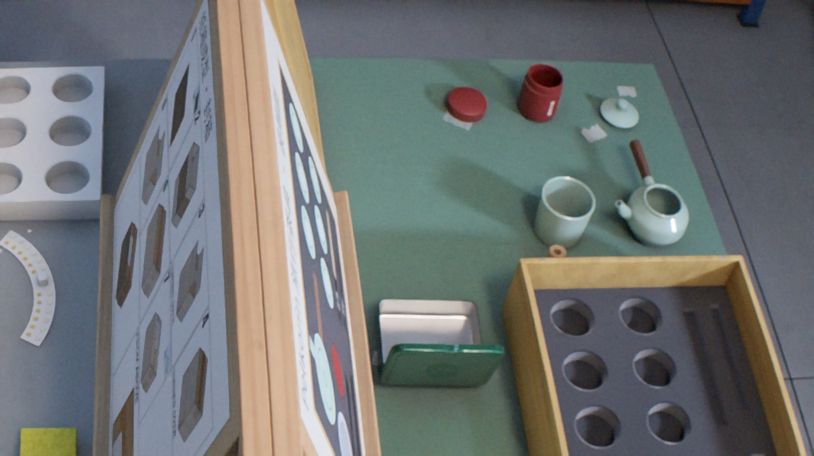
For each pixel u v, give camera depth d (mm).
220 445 759
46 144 1460
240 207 812
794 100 2622
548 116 1487
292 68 1166
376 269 1361
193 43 1026
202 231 892
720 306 1239
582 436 1171
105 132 1517
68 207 1411
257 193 819
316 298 930
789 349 2176
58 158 1444
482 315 1313
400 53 2756
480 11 2845
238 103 874
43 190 1413
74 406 1268
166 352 931
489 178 1440
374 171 1455
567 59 2728
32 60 2794
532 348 1192
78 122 1498
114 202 1244
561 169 1445
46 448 1211
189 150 974
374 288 1344
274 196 816
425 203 1419
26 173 1431
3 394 1282
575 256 1358
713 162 2509
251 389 721
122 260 1154
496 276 1346
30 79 1534
